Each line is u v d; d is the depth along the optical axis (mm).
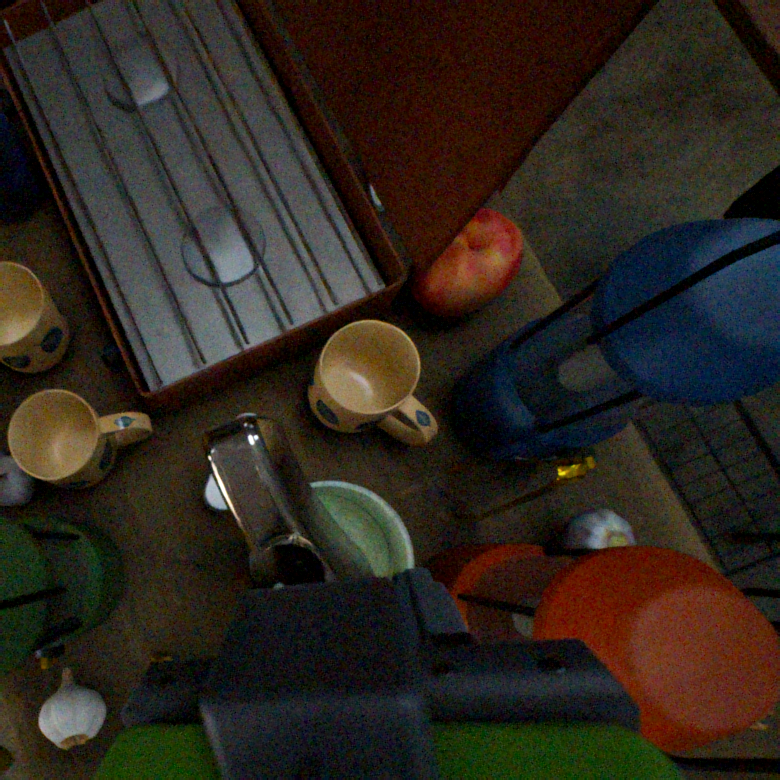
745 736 410
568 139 1273
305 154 458
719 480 1148
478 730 74
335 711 60
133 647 469
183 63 481
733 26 508
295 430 476
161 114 477
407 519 457
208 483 441
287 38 523
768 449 945
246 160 463
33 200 513
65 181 479
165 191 468
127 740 93
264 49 482
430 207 365
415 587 132
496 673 85
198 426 486
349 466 467
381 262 439
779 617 1104
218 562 470
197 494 479
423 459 461
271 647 74
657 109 1259
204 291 453
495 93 288
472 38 288
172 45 484
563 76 253
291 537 131
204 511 476
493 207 481
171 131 474
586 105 1278
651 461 441
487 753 69
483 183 317
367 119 390
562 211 1254
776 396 1156
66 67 494
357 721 59
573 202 1254
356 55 375
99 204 473
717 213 1215
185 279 456
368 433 469
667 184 1235
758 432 950
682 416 1171
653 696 221
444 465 459
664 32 1279
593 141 1266
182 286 455
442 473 458
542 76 262
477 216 404
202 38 457
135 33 490
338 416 414
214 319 449
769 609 1108
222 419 485
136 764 86
